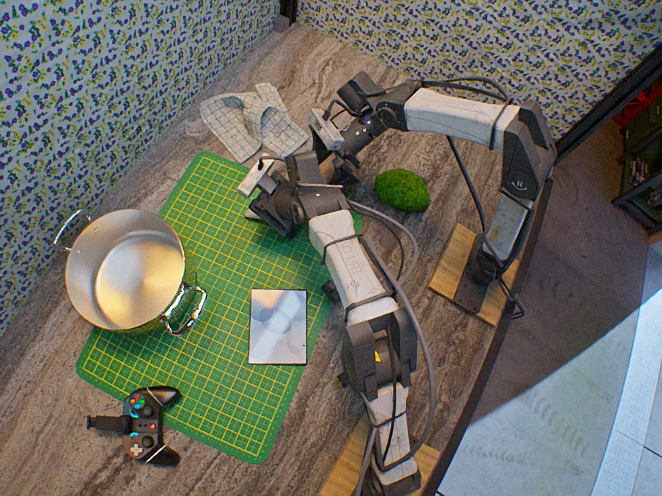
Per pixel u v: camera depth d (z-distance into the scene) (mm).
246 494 645
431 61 986
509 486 1500
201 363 721
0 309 638
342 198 570
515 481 1512
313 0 1005
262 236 835
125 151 798
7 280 627
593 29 660
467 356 802
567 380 1722
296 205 574
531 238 941
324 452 694
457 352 803
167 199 835
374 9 935
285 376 736
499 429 1597
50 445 613
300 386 735
